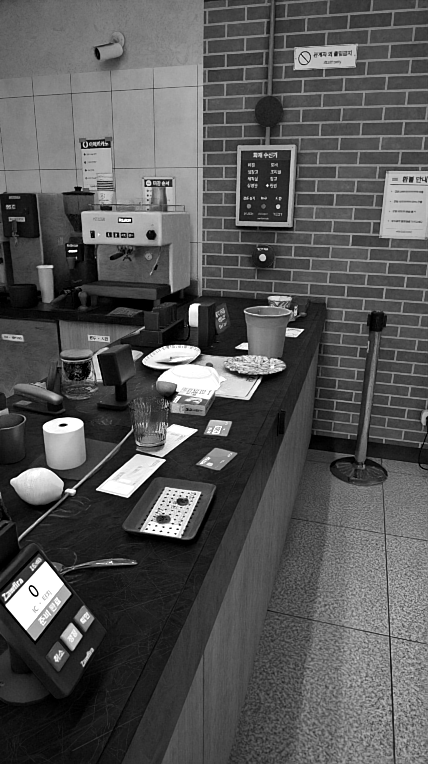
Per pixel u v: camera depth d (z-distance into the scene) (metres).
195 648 0.698
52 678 0.485
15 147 2.983
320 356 2.872
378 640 1.703
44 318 2.486
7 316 2.646
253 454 1.063
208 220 2.804
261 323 1.668
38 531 0.800
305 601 1.875
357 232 2.608
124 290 2.470
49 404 1.243
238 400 1.358
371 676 1.568
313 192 2.606
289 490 2.032
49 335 2.555
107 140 2.813
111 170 2.862
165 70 2.615
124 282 2.620
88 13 2.628
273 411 1.288
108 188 2.447
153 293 2.432
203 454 1.060
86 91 2.762
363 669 1.593
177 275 2.651
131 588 0.684
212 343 1.918
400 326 2.697
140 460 1.030
